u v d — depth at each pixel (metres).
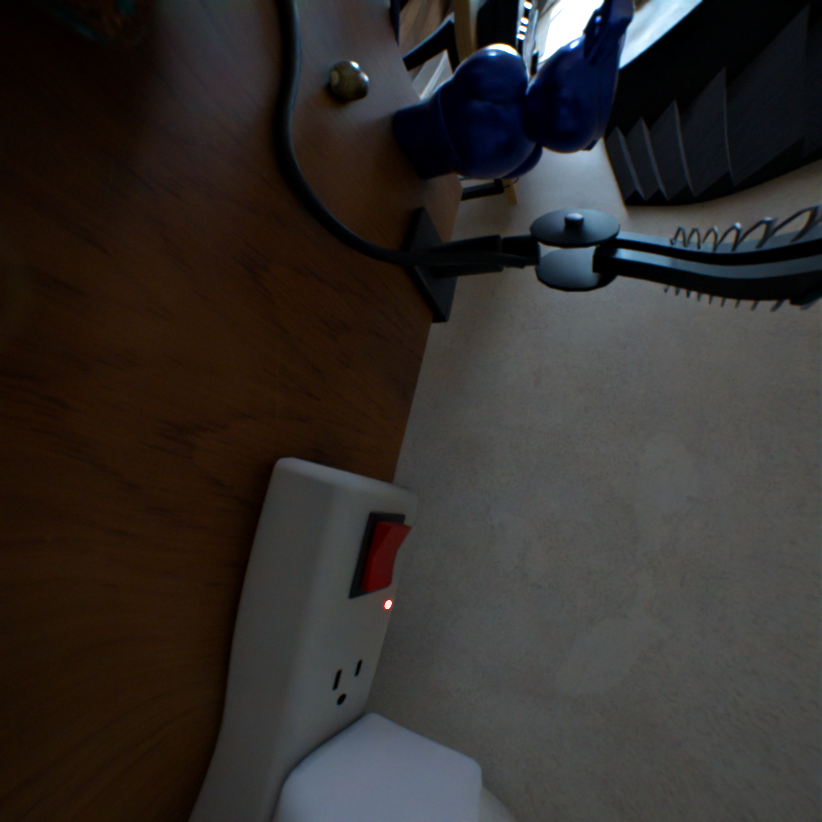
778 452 0.277
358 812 0.056
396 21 0.122
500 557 0.433
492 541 0.447
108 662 0.053
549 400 0.473
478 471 0.493
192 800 0.072
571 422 0.446
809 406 0.278
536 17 0.500
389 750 0.076
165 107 0.052
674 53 0.505
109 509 0.057
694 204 0.419
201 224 0.069
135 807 0.061
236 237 0.080
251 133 0.073
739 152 0.394
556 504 0.420
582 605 0.356
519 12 0.324
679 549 0.313
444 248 0.167
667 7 0.616
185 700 0.069
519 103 0.105
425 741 0.084
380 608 0.103
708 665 0.252
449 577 0.458
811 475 0.261
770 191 0.370
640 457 0.381
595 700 0.291
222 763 0.069
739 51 0.439
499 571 0.427
